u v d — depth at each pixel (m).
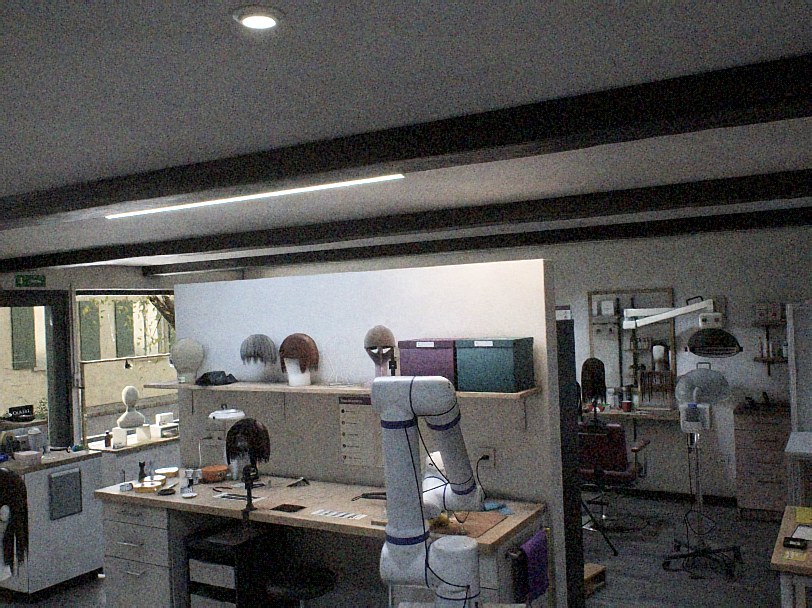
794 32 1.602
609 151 2.814
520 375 3.396
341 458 4.132
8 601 5.007
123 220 4.243
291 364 4.017
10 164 2.623
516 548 3.208
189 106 1.985
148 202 2.945
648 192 3.755
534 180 3.416
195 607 3.931
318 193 3.545
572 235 5.716
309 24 1.450
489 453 3.675
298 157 2.502
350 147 2.393
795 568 2.892
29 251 5.880
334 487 4.034
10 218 3.288
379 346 3.816
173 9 1.354
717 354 6.313
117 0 1.306
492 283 3.667
